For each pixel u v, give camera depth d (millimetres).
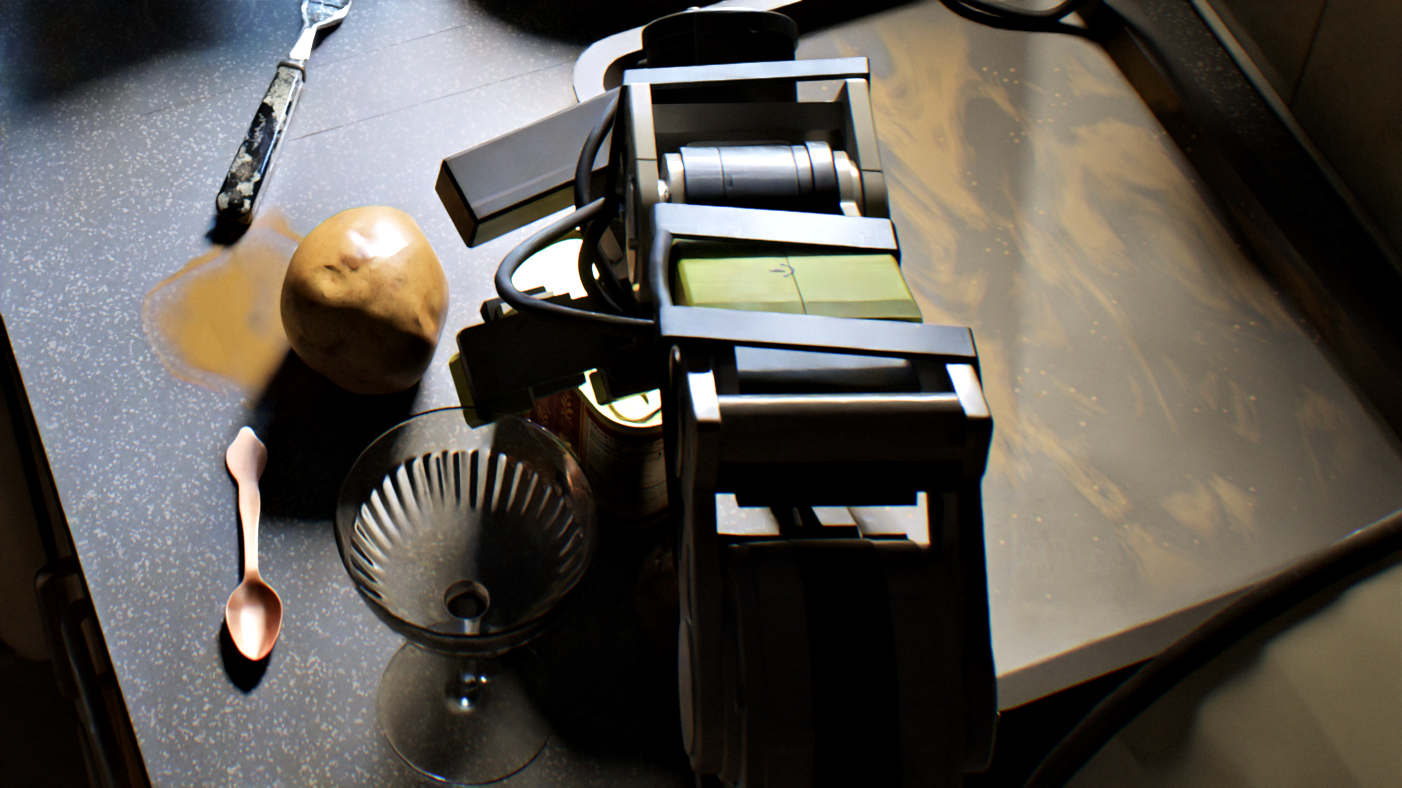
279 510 1177
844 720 714
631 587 1144
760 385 752
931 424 729
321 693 1118
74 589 1566
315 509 1176
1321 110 1267
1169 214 1256
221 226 1281
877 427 729
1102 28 1323
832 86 1316
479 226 1044
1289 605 956
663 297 784
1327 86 1257
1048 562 1138
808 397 736
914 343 757
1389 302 1222
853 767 711
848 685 715
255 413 1211
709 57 979
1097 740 985
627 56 1316
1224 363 1200
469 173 1050
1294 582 952
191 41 1360
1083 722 989
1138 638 1095
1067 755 994
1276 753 936
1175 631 1097
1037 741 1089
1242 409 1184
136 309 1251
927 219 1260
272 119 1304
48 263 1271
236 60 1350
